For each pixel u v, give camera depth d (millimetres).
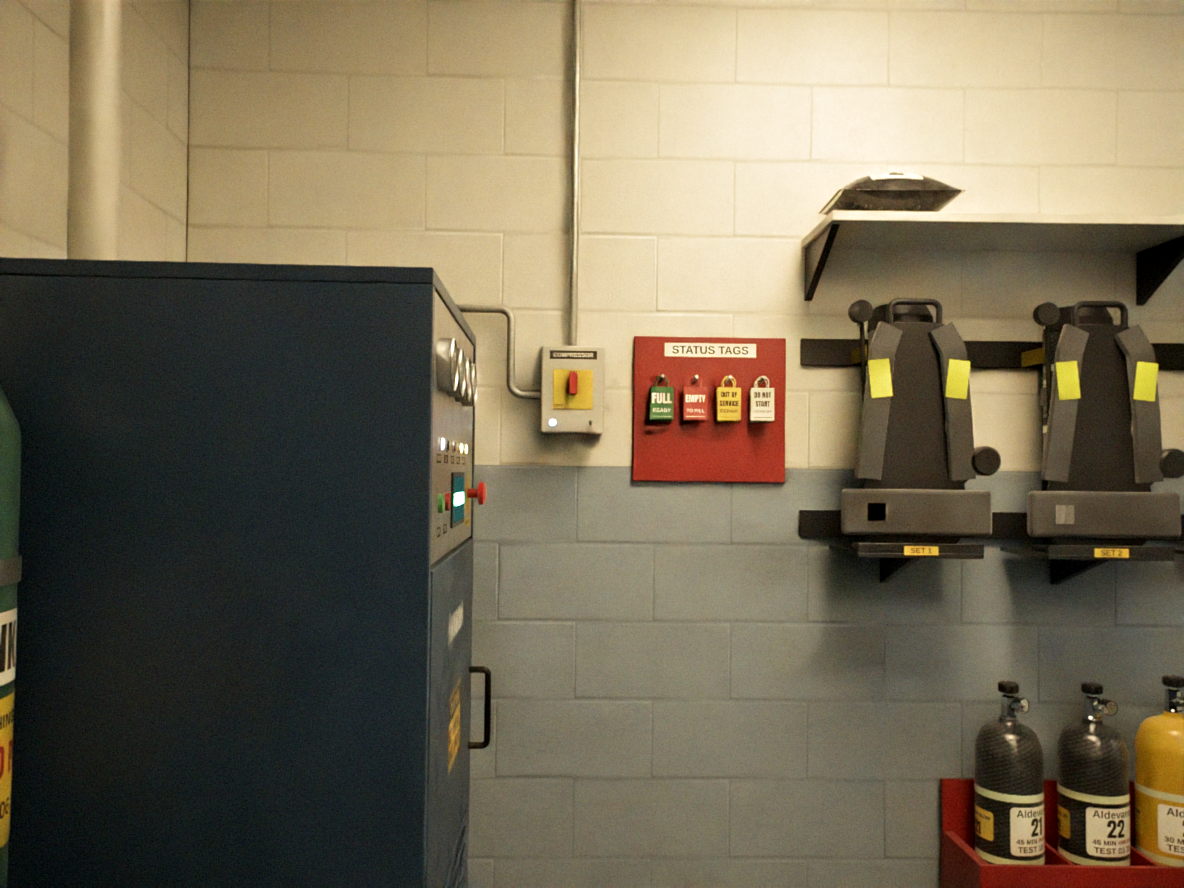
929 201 2386
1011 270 2646
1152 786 2450
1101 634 2634
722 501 2609
